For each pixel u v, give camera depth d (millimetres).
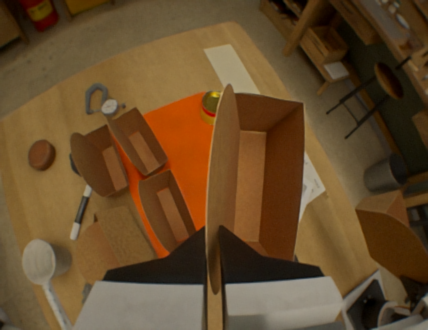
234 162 183
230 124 139
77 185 421
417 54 827
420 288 219
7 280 1004
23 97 1213
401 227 235
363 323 476
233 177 184
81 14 1437
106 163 443
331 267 518
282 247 182
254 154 224
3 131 390
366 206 306
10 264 1029
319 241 522
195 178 477
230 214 182
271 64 1731
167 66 517
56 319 361
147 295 59
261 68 581
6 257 1028
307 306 57
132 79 490
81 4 1330
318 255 515
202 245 95
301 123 156
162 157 423
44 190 400
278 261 80
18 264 1046
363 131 1845
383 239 289
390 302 435
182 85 516
